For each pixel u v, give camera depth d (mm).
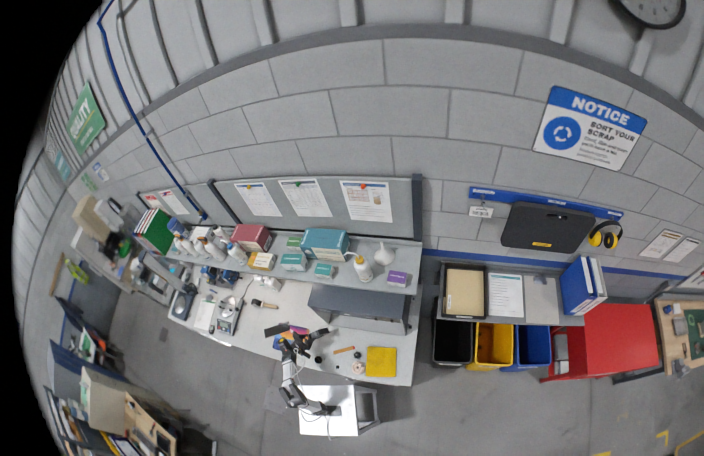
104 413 713
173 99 610
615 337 1544
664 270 1366
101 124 498
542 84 614
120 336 2132
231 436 1815
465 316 1401
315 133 868
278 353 1534
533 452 1861
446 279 1561
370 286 1261
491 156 899
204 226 1534
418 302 1747
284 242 1398
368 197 1125
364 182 1045
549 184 966
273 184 1083
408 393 2220
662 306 1659
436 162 959
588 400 2078
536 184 980
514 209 1027
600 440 1819
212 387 2075
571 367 1685
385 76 666
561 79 581
